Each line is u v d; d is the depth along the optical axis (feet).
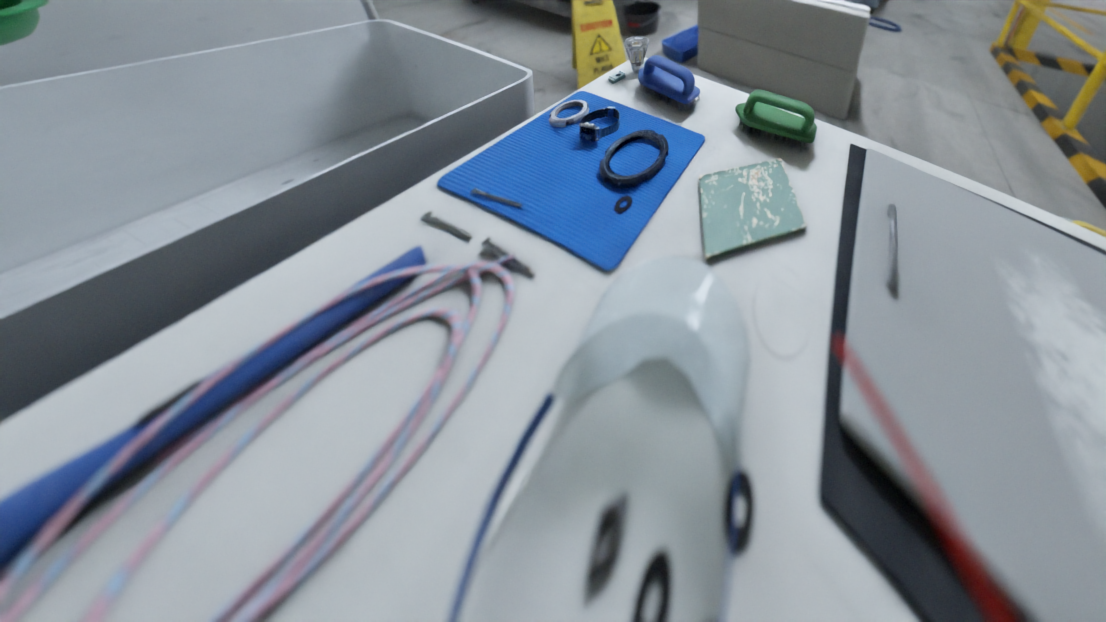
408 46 3.012
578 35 6.048
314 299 1.169
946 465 0.900
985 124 6.610
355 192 1.800
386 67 3.133
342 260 1.252
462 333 1.060
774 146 1.777
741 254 1.268
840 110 6.153
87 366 1.479
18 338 1.371
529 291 1.148
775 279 1.208
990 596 0.399
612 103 1.971
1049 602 0.813
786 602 0.792
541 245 1.264
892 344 1.053
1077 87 9.284
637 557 0.810
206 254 1.544
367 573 0.822
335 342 1.070
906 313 1.123
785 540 0.834
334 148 2.962
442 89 3.001
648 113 1.933
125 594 0.853
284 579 0.824
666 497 0.857
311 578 0.828
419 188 1.465
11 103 2.239
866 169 1.626
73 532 0.915
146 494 0.934
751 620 0.778
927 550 0.848
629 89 2.132
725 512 0.844
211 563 0.858
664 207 1.408
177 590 0.845
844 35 5.626
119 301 1.459
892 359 1.026
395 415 0.963
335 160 2.860
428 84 3.069
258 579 0.827
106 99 2.373
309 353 1.059
